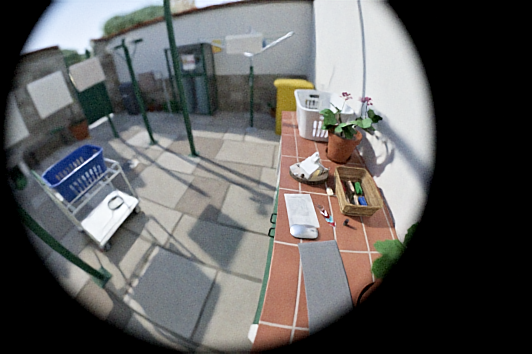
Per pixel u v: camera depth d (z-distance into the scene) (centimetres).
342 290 34.6
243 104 381.7
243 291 95.7
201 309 86.5
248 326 74.0
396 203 49.4
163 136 314.8
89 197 109.5
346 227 53.4
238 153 244.5
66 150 303.8
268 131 294.4
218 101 400.1
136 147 287.1
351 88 109.4
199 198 177.3
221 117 369.4
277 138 270.8
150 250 127.4
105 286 95.4
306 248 50.1
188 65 321.1
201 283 103.0
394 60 54.6
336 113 84.4
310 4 229.8
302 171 78.5
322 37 189.3
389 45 56.6
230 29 302.5
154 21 334.5
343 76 125.4
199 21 311.9
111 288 94.6
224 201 171.5
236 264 114.2
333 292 35.0
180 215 159.5
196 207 167.0
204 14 300.8
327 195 68.8
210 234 139.4
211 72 365.6
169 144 286.2
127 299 89.0
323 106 135.2
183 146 275.8
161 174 217.6
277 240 54.9
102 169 126.7
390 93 60.8
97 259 115.3
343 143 76.8
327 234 53.0
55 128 294.9
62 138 318.9
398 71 52.7
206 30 318.1
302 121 107.0
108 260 116.0
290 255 49.2
